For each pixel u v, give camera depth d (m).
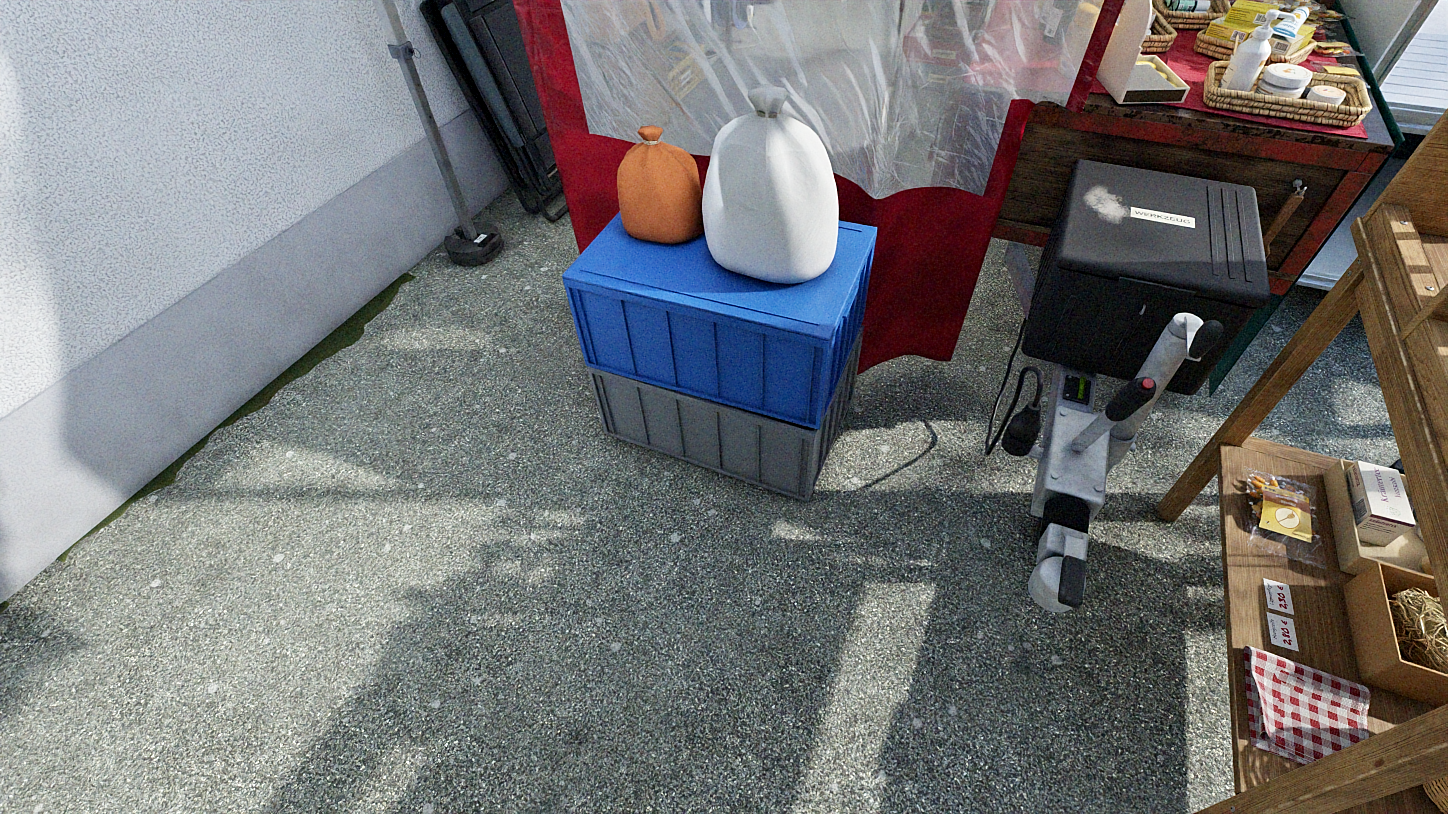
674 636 1.480
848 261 1.439
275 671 1.456
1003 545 1.604
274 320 2.013
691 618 1.506
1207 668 1.397
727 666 1.432
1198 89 1.418
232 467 1.841
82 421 1.632
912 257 1.731
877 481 1.740
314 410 1.975
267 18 1.769
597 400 1.755
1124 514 1.650
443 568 1.611
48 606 1.578
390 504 1.741
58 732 1.385
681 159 1.415
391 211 2.290
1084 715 1.343
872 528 1.647
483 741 1.347
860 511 1.681
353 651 1.480
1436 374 0.819
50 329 1.533
